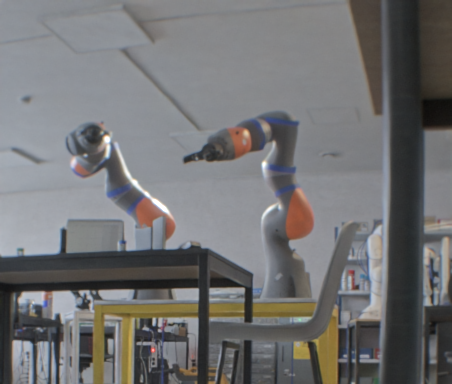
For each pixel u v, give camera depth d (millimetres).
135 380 8812
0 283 3302
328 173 8720
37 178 9126
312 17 4741
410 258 530
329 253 8717
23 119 6877
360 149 7743
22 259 2642
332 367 3535
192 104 6508
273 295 3343
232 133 2984
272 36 5064
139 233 2928
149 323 8303
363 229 8207
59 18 4703
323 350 3207
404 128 532
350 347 5862
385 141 542
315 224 8760
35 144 7694
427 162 8111
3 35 5014
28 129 7184
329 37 5043
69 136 3043
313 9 4624
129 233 9364
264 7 4621
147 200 3497
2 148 7811
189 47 5281
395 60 535
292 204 3332
